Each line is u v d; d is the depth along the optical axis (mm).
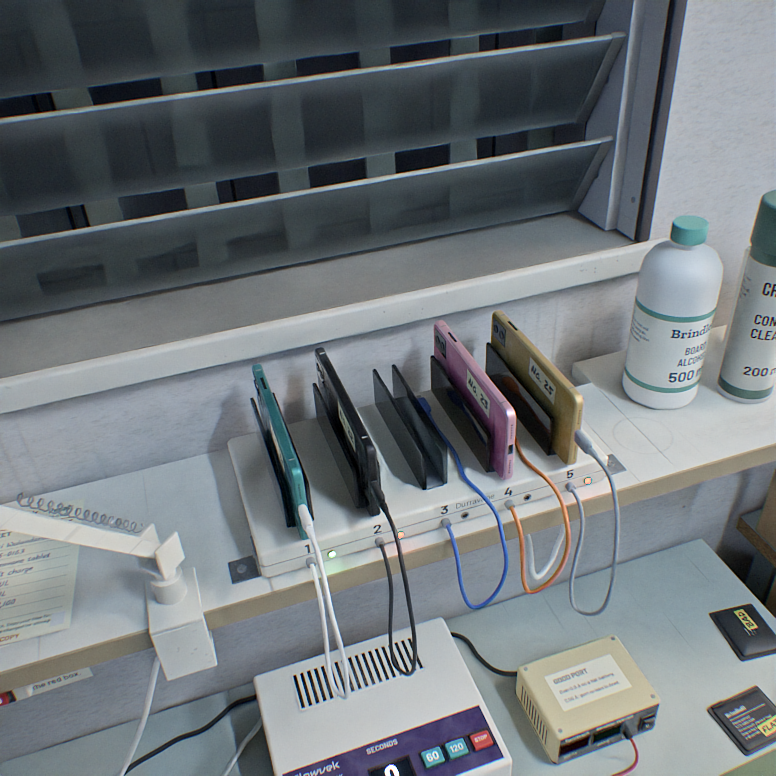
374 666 869
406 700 834
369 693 843
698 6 665
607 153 771
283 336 694
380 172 798
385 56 735
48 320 715
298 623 938
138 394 695
